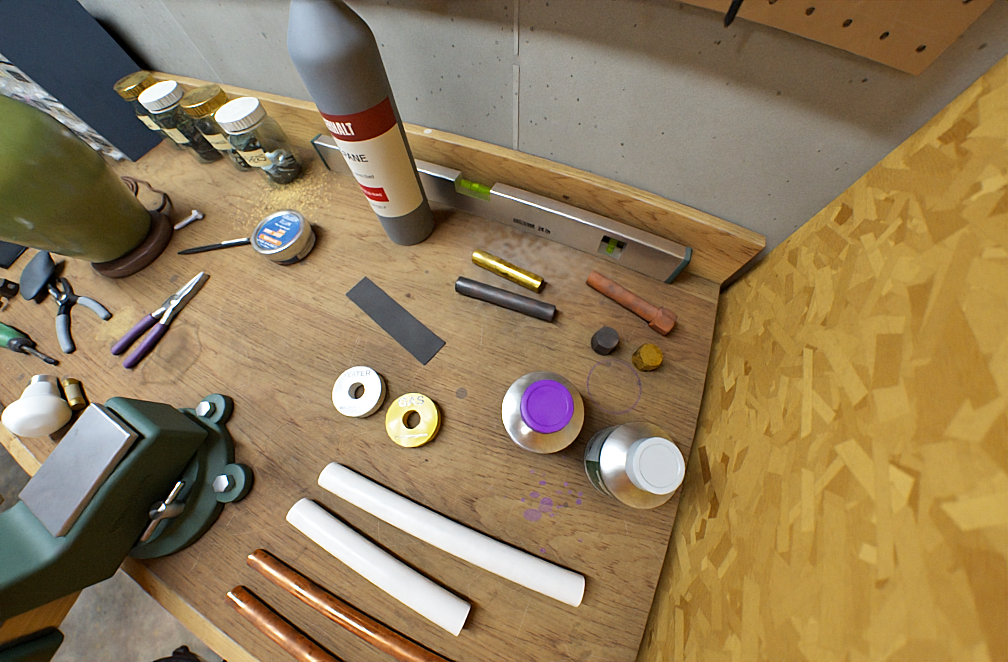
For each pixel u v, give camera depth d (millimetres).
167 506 234
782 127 230
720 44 202
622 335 363
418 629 243
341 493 267
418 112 374
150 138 504
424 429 301
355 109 234
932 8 128
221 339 351
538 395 236
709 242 343
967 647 86
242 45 370
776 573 177
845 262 221
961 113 156
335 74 206
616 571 264
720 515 252
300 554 263
